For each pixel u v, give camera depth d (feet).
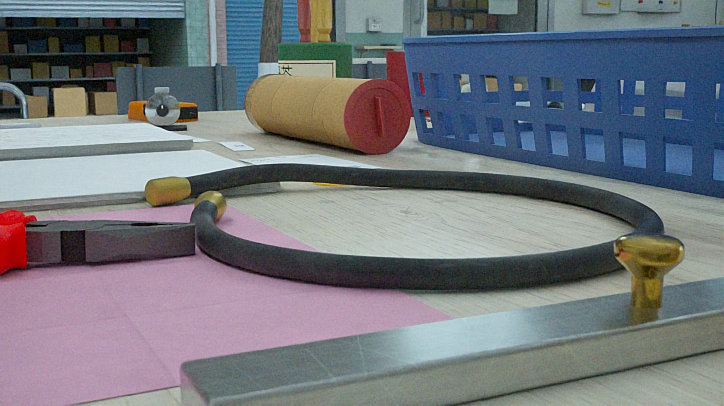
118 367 0.863
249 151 2.778
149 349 0.916
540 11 16.258
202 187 1.827
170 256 1.337
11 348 0.920
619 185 2.017
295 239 1.453
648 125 1.969
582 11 16.667
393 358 0.758
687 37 1.818
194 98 4.941
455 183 1.946
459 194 1.907
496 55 2.445
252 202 1.825
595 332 0.825
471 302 1.084
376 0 14.676
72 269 1.260
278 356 0.765
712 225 1.547
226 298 1.105
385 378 0.728
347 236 1.480
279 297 1.108
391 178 1.978
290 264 1.170
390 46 14.521
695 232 1.489
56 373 0.847
